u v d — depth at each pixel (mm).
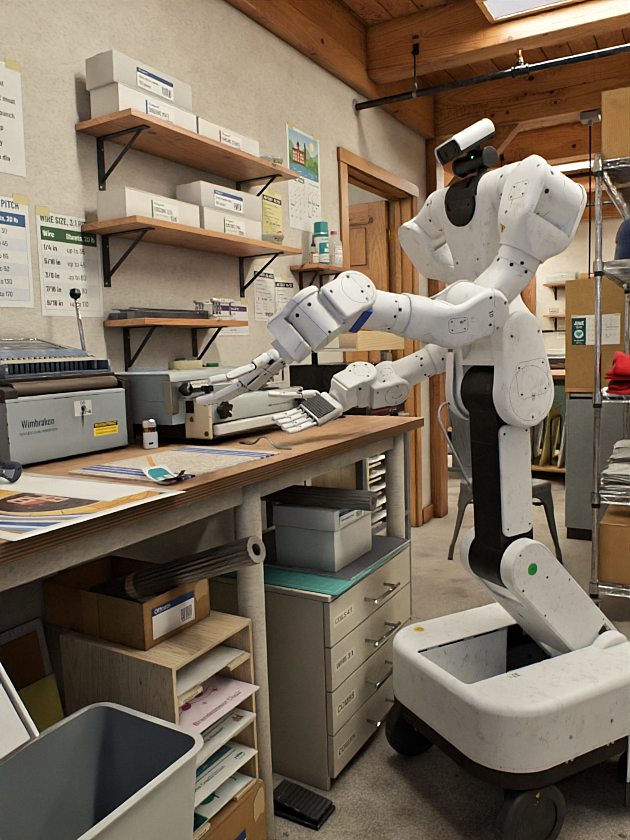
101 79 1793
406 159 3921
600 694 1473
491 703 1426
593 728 1470
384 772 1787
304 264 2803
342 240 3221
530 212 1262
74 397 1514
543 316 7296
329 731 1696
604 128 2411
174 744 1150
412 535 4024
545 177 1261
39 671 1751
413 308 1266
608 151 2414
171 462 1413
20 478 1288
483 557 1625
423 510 4254
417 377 1734
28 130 1724
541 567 1580
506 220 1308
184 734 1137
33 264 1752
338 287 1197
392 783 1740
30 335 1750
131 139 1865
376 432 1843
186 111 2016
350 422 2076
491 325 1305
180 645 1304
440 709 1555
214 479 1233
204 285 2361
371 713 1889
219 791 1404
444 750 1555
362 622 1823
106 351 1979
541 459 5368
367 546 1974
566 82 3732
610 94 2390
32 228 1745
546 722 1404
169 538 2236
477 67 3826
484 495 1615
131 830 974
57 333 1825
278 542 1889
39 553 981
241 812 1392
